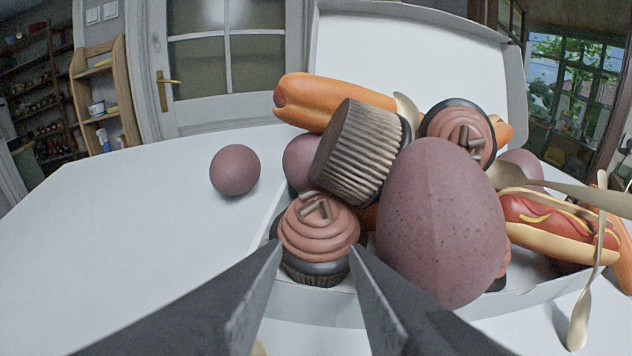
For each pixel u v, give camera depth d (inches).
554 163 62.28
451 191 2.28
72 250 4.77
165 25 27.25
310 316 4.12
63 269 3.91
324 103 5.29
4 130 17.47
